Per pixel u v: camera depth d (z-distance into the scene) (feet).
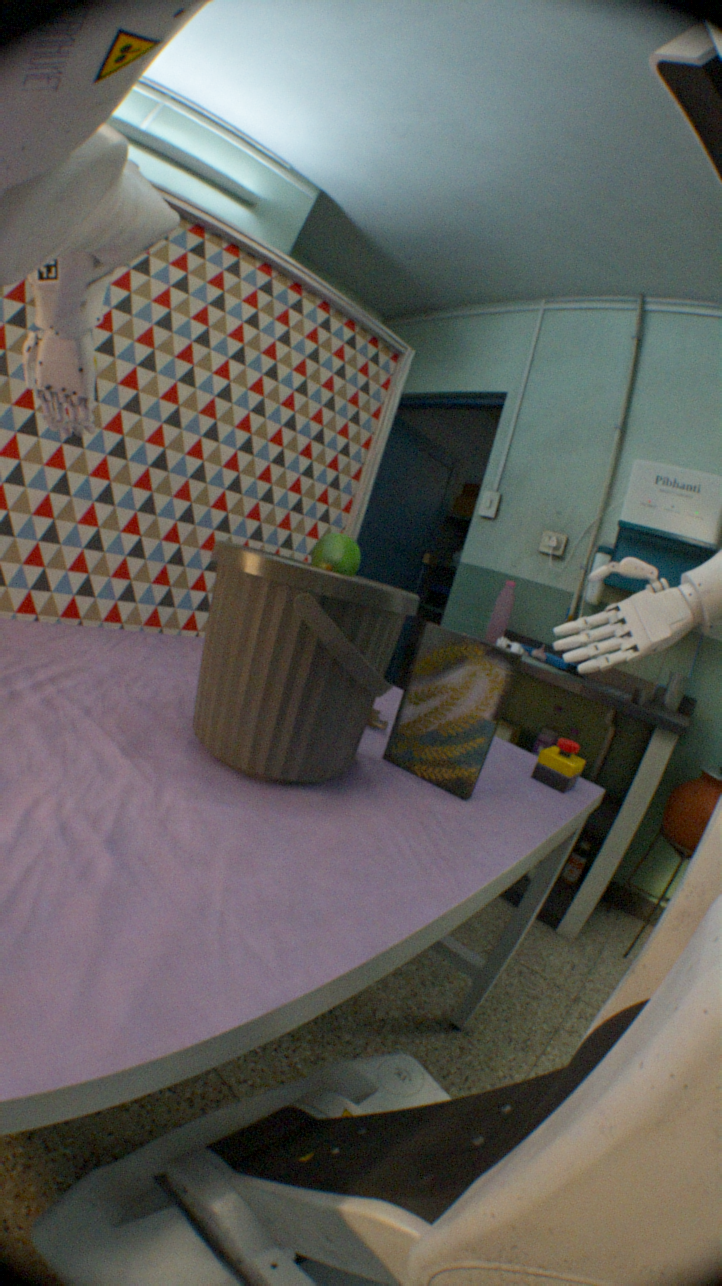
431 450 10.331
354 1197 0.467
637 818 4.141
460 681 2.012
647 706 4.435
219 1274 0.477
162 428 2.715
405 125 3.181
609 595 5.700
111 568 2.811
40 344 1.218
